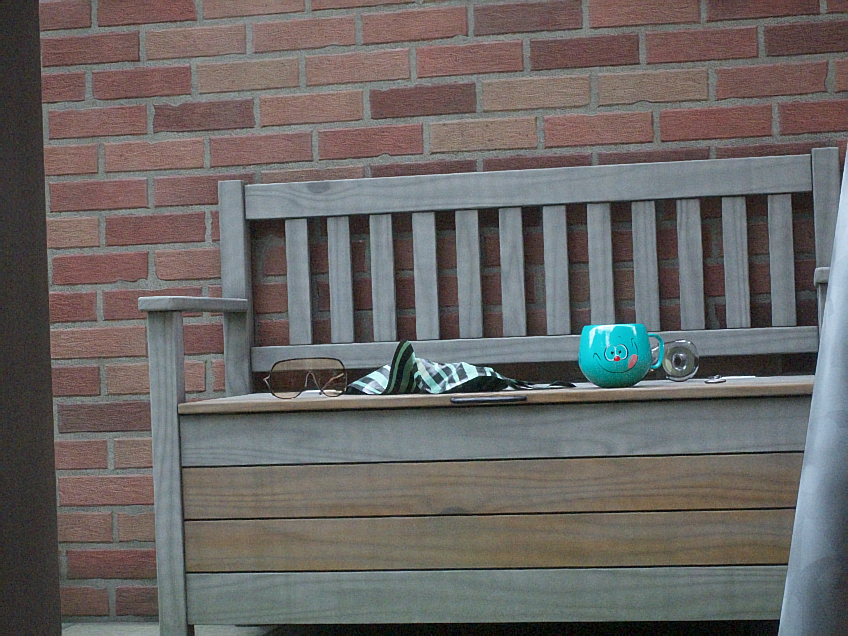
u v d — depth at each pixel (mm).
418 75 3721
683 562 3130
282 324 3775
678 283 3621
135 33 3836
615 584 3152
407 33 3725
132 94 3837
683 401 3130
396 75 3729
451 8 3708
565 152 3664
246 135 3790
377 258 3690
